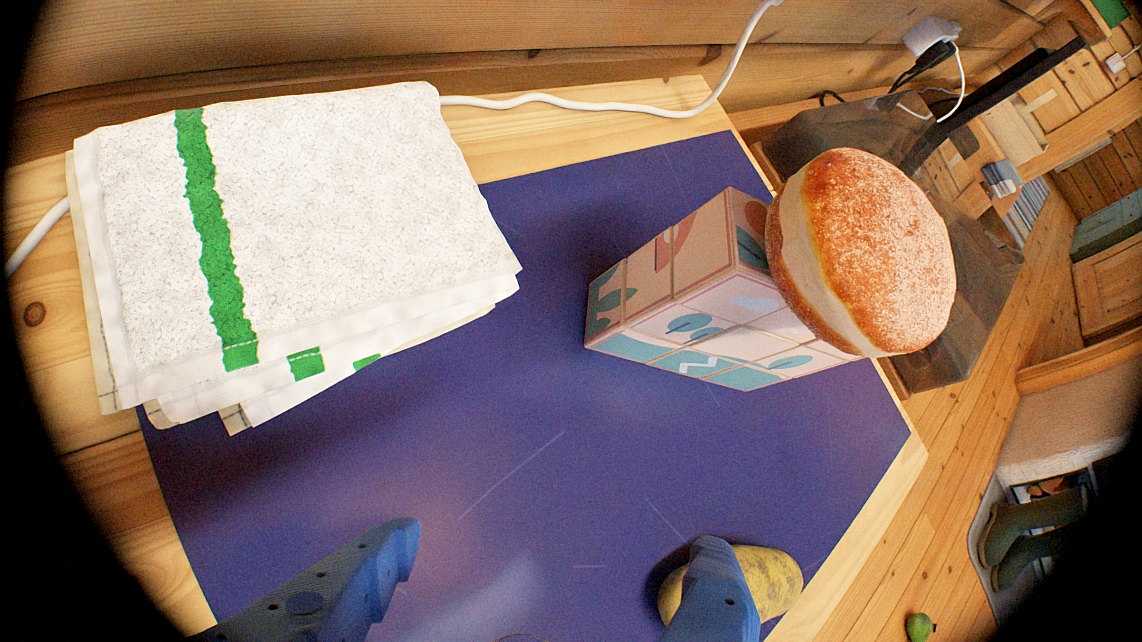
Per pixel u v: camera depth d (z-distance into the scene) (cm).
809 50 71.4
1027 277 287.9
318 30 27.1
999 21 121.4
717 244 23.0
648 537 27.8
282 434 21.7
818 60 77.2
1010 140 177.9
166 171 21.2
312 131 25.1
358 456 22.8
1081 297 326.0
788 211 19.8
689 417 32.9
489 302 26.8
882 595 122.7
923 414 167.9
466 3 31.1
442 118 31.9
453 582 22.2
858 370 43.9
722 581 7.8
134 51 21.8
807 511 34.0
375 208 25.7
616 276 30.7
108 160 20.2
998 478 174.2
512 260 30.0
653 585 26.5
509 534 24.4
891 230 18.0
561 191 36.6
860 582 121.4
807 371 31.6
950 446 167.9
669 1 42.0
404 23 30.0
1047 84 185.3
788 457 35.4
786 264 19.4
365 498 22.1
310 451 21.9
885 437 41.7
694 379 34.6
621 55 47.2
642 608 25.6
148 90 24.7
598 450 28.9
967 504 158.4
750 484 32.8
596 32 41.1
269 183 23.5
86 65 20.7
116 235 19.5
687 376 34.4
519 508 25.3
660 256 27.1
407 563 9.2
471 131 35.2
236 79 27.6
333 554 8.1
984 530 155.3
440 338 27.4
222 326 19.8
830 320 18.4
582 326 32.2
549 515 25.8
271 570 19.0
